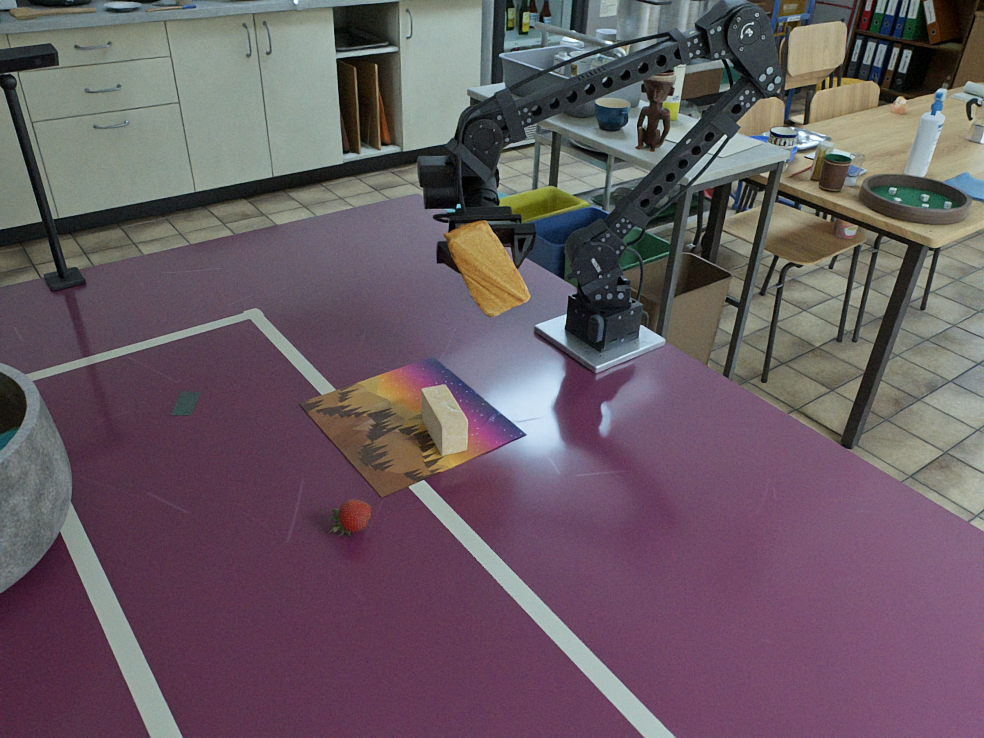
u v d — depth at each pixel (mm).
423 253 1681
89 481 1068
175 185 3750
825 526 1045
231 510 1032
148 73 3458
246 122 3810
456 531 1014
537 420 1213
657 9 2899
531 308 1501
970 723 815
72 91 3319
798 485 1110
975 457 2505
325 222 1796
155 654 850
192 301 1479
